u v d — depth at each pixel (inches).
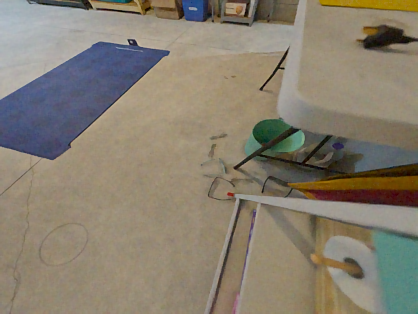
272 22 78.26
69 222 27.31
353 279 6.79
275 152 25.20
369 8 10.54
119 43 64.83
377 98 5.42
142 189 30.63
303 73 6.25
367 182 8.39
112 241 25.76
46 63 55.97
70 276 23.26
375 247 3.80
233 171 32.88
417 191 7.06
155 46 63.53
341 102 5.29
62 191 30.33
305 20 9.38
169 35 69.32
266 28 74.11
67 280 23.00
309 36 8.15
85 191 30.36
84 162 33.88
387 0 11.36
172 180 31.70
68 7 89.04
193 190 30.58
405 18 9.65
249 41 66.46
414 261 3.08
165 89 48.06
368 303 6.00
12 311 21.19
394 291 3.19
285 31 72.33
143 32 70.92
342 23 9.15
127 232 26.50
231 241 21.40
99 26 74.40
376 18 9.62
